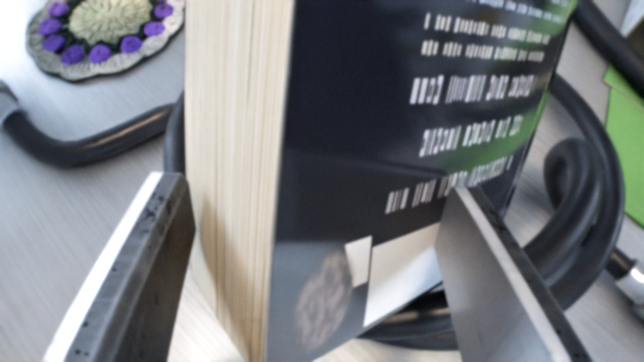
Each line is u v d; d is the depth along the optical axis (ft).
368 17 0.199
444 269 0.322
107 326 0.174
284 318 0.263
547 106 0.891
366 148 0.240
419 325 0.420
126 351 0.182
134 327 0.194
